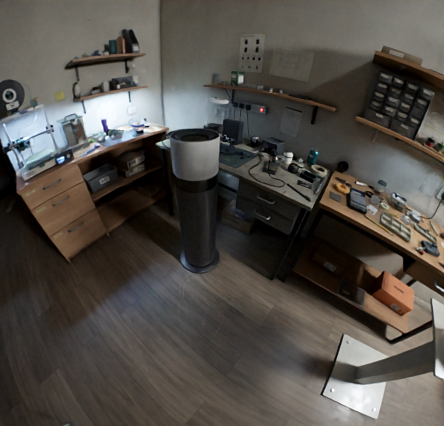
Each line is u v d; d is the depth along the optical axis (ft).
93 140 4.089
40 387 1.915
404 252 2.109
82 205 3.917
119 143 3.999
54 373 2.221
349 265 4.210
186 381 2.688
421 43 1.413
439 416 1.468
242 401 2.475
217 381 2.735
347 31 2.086
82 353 2.694
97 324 3.215
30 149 3.257
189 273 4.451
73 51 2.843
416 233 2.349
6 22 1.265
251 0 2.571
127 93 4.806
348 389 2.449
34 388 1.850
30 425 1.322
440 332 1.232
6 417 1.208
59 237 3.656
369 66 2.258
